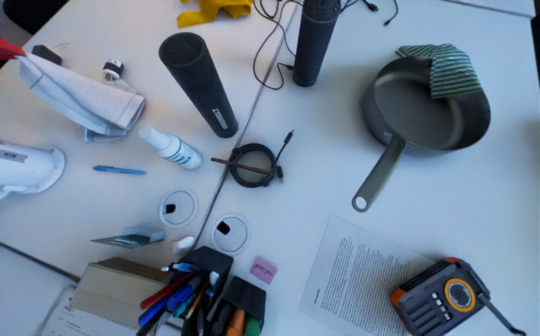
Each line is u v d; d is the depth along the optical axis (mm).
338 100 498
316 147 456
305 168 439
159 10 594
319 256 378
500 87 507
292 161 445
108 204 401
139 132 269
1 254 395
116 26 573
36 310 362
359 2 621
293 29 584
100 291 302
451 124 469
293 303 354
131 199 404
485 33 571
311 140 462
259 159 447
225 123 378
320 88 511
